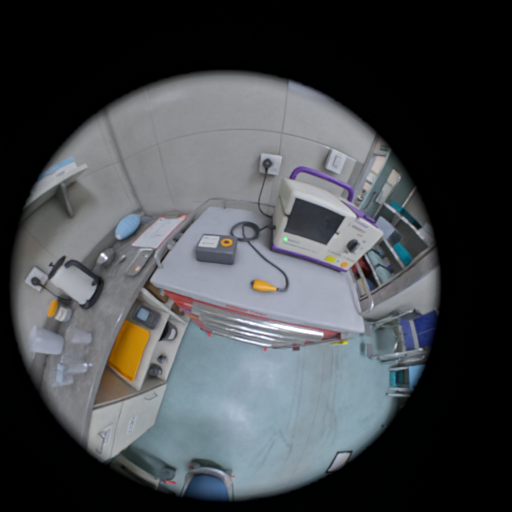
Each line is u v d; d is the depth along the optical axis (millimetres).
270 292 283
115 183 419
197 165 413
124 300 362
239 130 248
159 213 720
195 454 448
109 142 226
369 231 163
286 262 336
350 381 682
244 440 542
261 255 343
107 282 410
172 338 910
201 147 333
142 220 701
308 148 229
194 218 675
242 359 964
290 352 965
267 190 451
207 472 283
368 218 153
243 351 1002
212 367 930
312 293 278
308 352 943
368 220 157
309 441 433
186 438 545
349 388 643
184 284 300
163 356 839
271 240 358
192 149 343
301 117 137
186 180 490
